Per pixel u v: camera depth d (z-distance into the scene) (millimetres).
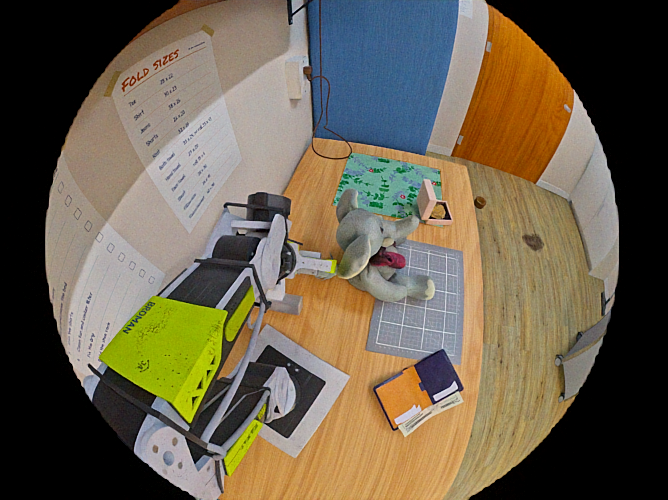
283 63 524
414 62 587
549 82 953
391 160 794
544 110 1215
